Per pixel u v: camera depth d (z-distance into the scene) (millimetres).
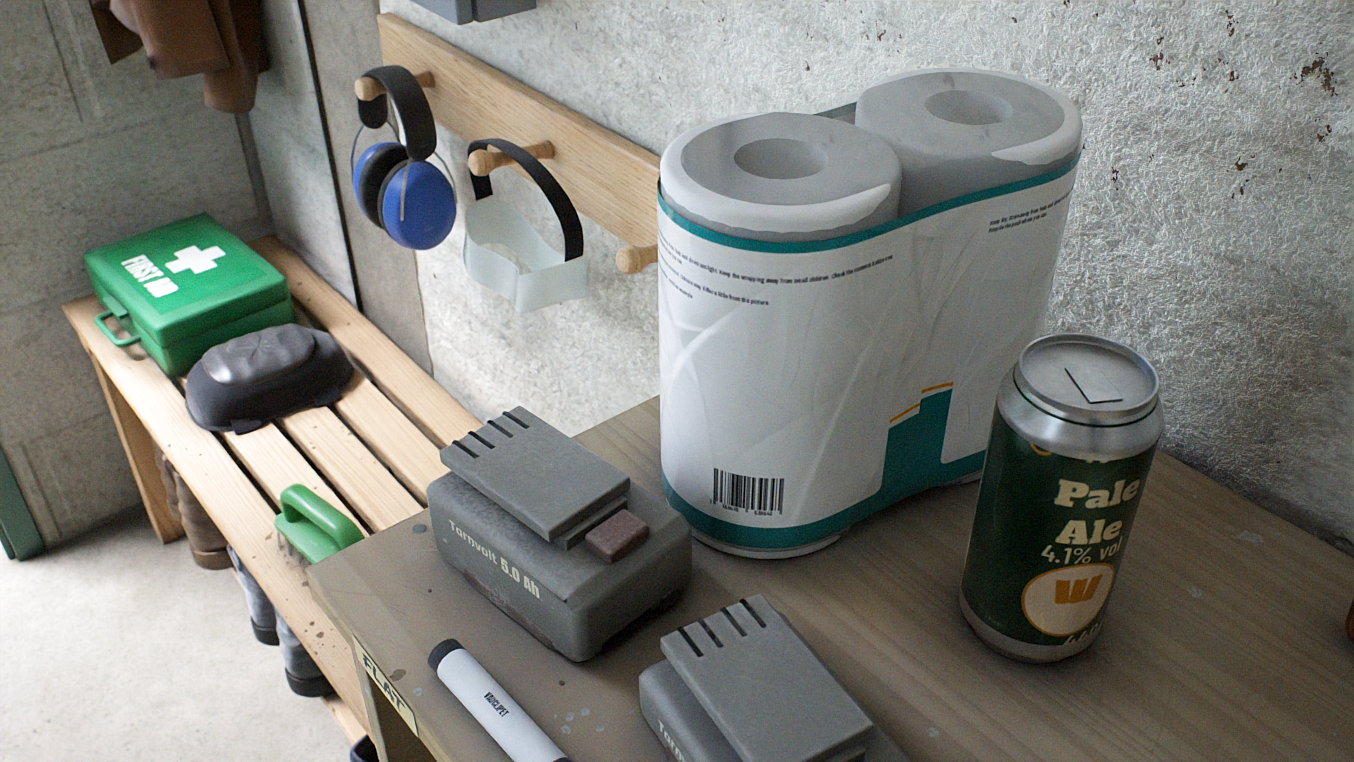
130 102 1706
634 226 1021
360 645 561
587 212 1075
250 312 1609
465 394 1545
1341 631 558
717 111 908
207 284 1611
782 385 528
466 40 1180
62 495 1927
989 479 504
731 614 510
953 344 570
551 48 1058
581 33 1010
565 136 1054
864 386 548
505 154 1051
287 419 1505
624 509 546
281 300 1634
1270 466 645
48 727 1666
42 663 1760
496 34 1131
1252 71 568
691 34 896
